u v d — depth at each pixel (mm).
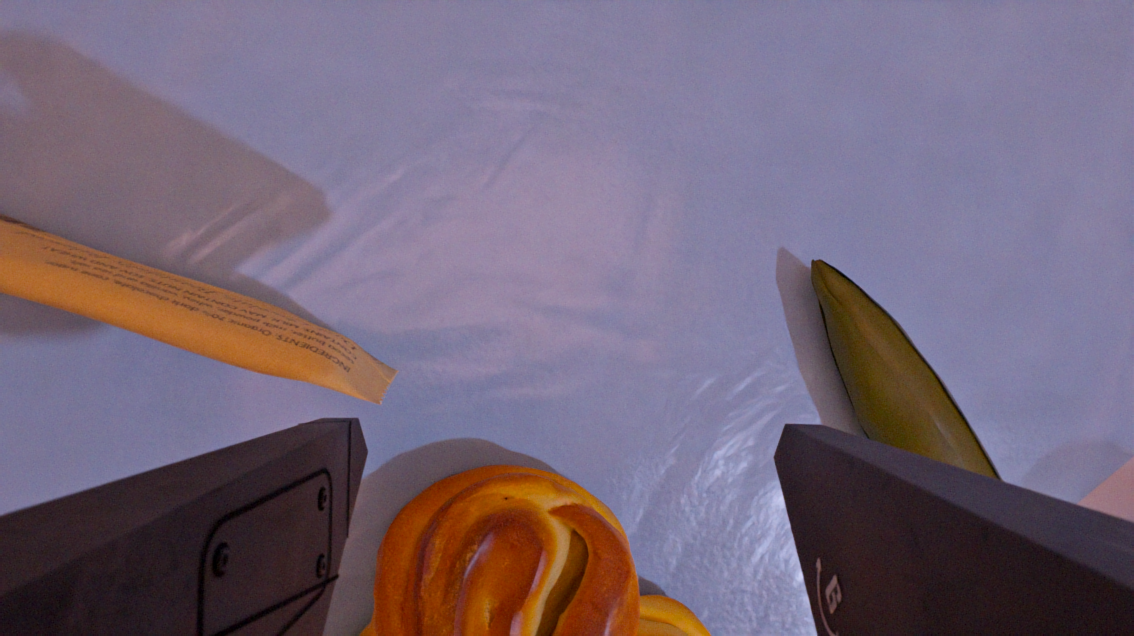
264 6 242
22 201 228
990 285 298
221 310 191
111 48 232
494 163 257
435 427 254
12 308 227
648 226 269
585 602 219
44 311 229
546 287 261
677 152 271
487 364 257
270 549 88
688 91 271
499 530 221
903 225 290
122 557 58
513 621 216
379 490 250
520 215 259
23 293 176
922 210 291
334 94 246
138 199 234
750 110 276
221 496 75
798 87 280
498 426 258
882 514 88
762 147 277
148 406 235
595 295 265
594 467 265
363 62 248
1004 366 300
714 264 274
